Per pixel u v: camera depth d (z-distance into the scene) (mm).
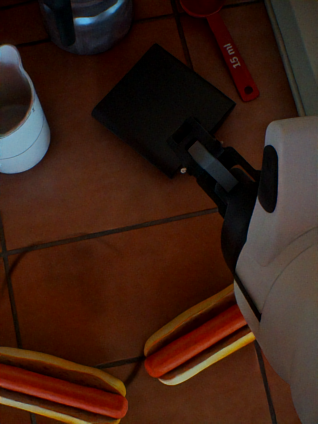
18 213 563
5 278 551
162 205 564
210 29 601
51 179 569
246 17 603
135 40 598
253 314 305
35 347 538
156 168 571
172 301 546
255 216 318
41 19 604
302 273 276
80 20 541
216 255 554
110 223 560
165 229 559
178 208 563
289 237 293
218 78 589
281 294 280
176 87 564
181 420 525
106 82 589
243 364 534
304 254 281
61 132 579
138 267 552
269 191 305
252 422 524
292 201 292
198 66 592
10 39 600
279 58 594
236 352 536
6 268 554
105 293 548
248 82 582
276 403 527
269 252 295
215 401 528
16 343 539
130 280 550
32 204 564
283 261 289
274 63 593
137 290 548
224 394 529
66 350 538
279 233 293
